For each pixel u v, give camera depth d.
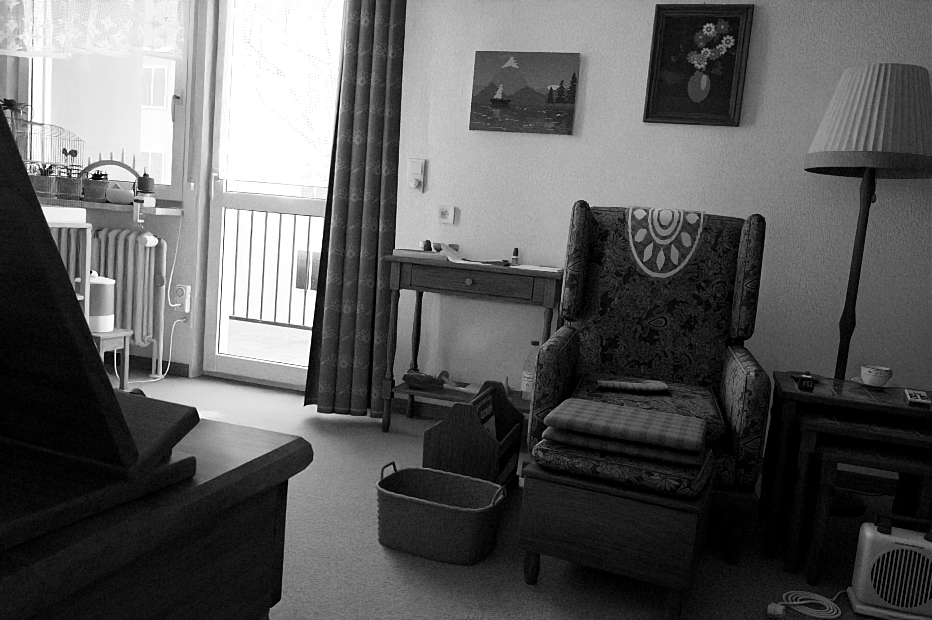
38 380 0.394
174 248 4.019
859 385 2.509
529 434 2.407
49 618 0.359
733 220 2.874
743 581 2.201
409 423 3.546
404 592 1.967
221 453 0.511
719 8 3.110
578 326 2.963
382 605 1.893
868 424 2.251
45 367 0.386
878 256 3.036
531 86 3.363
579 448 1.999
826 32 3.018
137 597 0.416
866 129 2.621
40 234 0.340
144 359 4.125
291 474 0.545
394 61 3.235
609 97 3.288
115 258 4.006
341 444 3.145
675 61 3.192
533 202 3.429
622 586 2.105
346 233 3.337
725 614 1.998
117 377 3.794
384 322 3.368
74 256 4.042
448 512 2.119
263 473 0.507
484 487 2.348
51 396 0.397
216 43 3.928
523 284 3.119
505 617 1.887
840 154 2.659
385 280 3.344
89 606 0.383
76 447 0.414
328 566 2.073
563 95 3.325
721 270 2.857
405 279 3.272
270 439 0.550
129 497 0.416
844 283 3.081
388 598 1.930
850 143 2.646
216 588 0.488
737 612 2.014
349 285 3.354
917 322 3.016
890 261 3.025
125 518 0.398
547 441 2.045
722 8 3.107
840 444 2.256
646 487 1.908
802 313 3.138
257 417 3.430
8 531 0.350
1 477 0.404
